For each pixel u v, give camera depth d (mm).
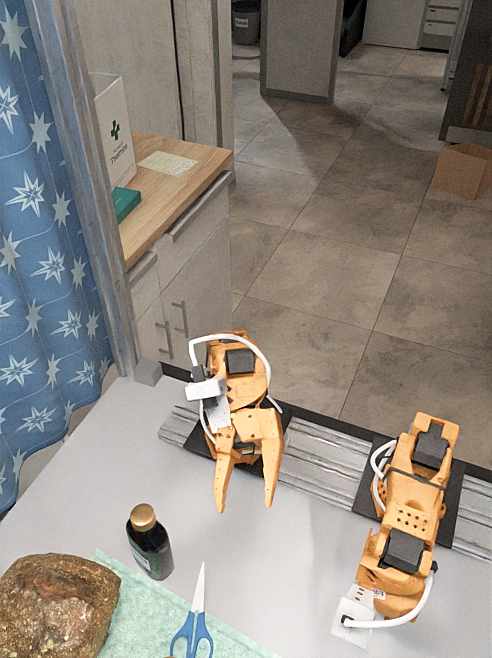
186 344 1786
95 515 872
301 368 2246
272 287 2622
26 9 648
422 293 2584
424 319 2454
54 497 895
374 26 5031
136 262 1337
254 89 4406
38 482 915
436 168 3220
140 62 2689
